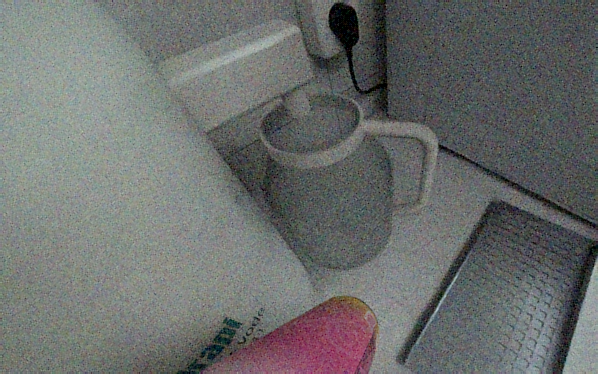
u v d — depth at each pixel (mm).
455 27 346
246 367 70
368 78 532
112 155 95
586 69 276
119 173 98
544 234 389
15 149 73
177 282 130
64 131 82
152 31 274
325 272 382
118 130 97
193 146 141
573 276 350
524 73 321
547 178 388
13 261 76
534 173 398
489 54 337
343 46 400
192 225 133
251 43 167
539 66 305
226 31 320
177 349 145
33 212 77
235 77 168
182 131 134
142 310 118
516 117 363
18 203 74
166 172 118
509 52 319
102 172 92
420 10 365
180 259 129
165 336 135
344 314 139
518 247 384
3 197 72
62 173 82
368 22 456
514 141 389
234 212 173
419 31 386
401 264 381
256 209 221
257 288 199
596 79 276
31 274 81
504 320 324
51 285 86
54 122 80
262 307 210
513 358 302
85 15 99
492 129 402
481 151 444
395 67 463
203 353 165
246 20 328
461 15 331
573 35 267
